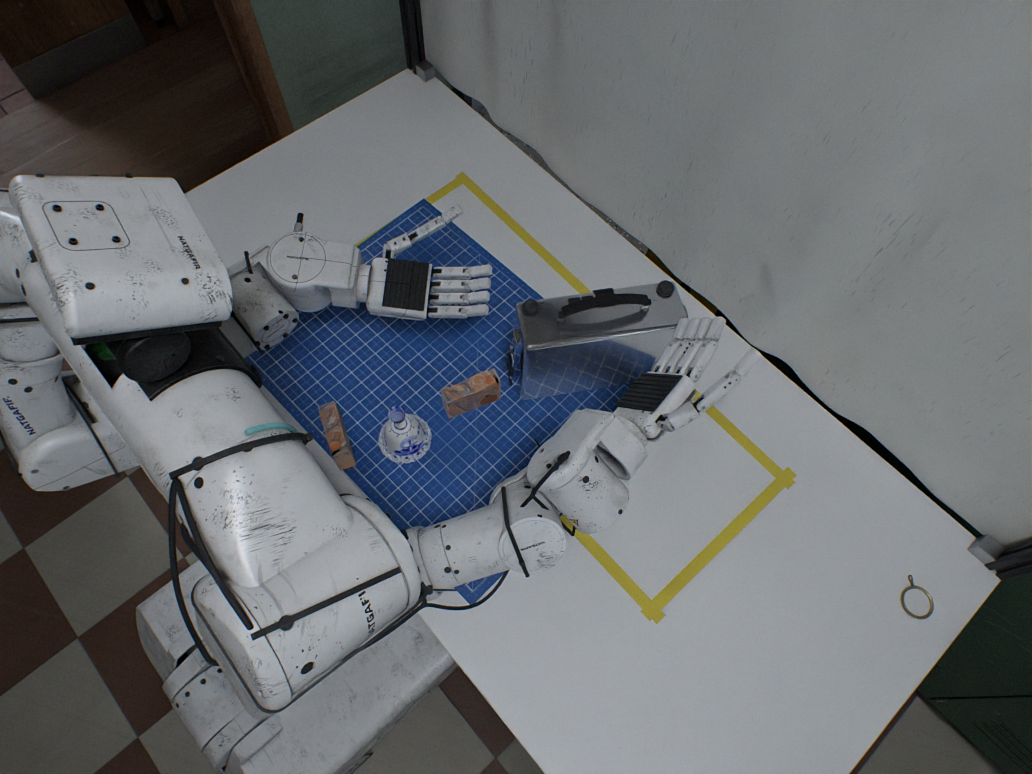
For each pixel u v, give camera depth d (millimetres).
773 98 823
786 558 982
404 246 945
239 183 1259
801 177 866
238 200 1242
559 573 965
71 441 747
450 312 920
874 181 784
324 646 461
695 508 1011
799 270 954
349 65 2006
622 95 1021
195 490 456
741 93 856
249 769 1227
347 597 470
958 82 655
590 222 1239
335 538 487
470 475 1022
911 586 963
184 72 2526
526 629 932
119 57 2544
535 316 938
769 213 945
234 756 1233
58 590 1718
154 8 2553
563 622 937
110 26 2448
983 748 1502
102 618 1692
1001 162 673
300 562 468
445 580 745
